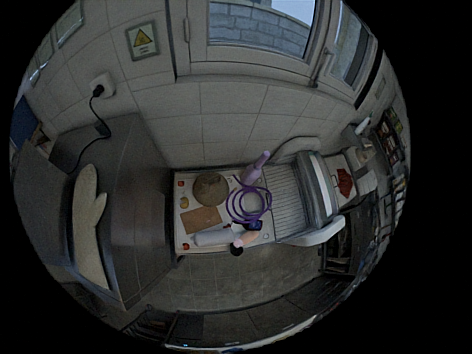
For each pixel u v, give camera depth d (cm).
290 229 57.2
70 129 40.9
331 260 62.8
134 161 39.7
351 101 42.0
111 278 12.4
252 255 113.3
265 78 40.5
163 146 66.2
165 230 59.4
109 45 18.8
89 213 20.0
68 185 22.6
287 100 43.7
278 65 35.7
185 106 45.2
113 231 21.4
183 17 21.1
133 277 19.5
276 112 49.9
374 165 58.0
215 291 85.7
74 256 11.2
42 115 21.4
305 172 61.9
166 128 54.5
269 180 75.6
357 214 53.5
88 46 14.9
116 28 15.1
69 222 17.8
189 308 65.7
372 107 32.2
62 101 25.3
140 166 44.2
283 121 55.0
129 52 23.5
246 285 88.6
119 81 30.8
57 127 35.1
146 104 41.7
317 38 20.7
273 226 55.5
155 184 57.3
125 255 21.8
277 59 33.5
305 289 52.3
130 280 17.5
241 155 81.8
